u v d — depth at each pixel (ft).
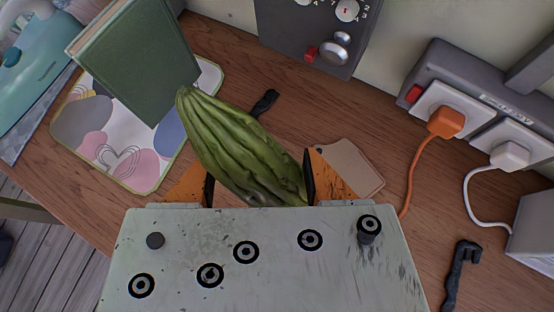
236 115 0.405
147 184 1.504
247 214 0.343
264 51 1.681
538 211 1.185
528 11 0.758
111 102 1.646
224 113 0.382
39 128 1.655
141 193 1.493
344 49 0.988
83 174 1.556
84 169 1.563
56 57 1.616
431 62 1.027
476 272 1.296
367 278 0.285
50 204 1.522
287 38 1.230
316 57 1.251
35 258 4.375
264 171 0.442
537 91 0.974
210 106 0.368
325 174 0.486
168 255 0.303
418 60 1.206
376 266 0.294
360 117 1.542
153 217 0.338
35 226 4.521
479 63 1.015
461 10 0.902
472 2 0.852
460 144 1.469
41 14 1.503
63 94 1.705
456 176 1.427
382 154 1.483
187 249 0.309
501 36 0.892
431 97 1.129
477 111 1.044
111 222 1.476
